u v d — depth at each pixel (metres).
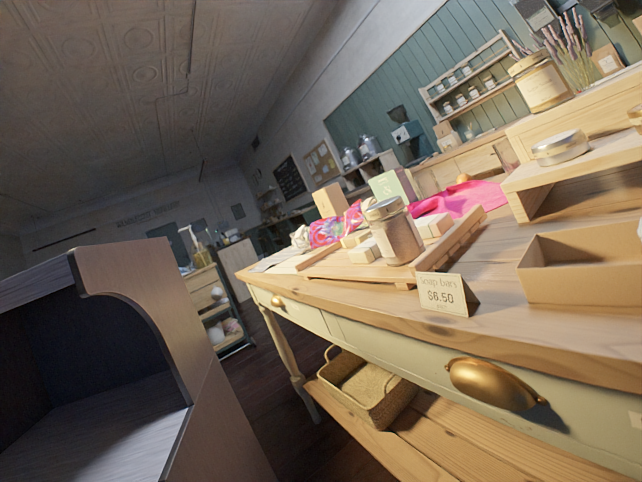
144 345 0.685
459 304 0.227
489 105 1.852
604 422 0.130
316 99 3.858
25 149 3.139
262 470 0.569
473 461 0.464
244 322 2.851
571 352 0.129
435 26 2.002
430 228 0.421
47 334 0.677
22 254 5.421
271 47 3.567
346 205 1.294
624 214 0.214
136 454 0.355
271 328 1.105
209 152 6.693
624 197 0.240
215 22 2.696
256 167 6.903
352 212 0.709
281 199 6.171
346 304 0.382
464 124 2.085
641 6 0.941
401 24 2.298
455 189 0.742
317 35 3.353
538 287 0.181
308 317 0.622
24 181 3.842
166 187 7.186
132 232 6.533
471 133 1.928
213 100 4.309
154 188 7.032
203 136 5.568
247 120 5.769
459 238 0.356
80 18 1.934
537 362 0.151
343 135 3.558
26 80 2.201
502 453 0.447
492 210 0.451
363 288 0.411
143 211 6.786
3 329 0.613
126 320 0.696
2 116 2.434
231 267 3.904
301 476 0.799
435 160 1.958
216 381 0.603
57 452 0.412
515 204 0.339
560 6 1.255
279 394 1.355
